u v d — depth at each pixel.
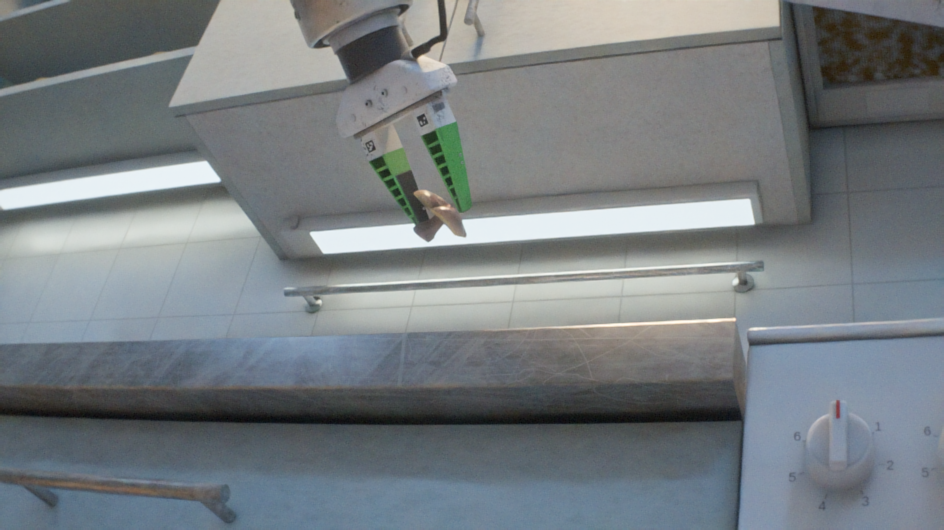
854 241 1.316
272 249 1.605
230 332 1.565
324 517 0.633
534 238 1.431
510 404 0.622
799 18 1.291
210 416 0.711
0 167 1.840
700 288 1.349
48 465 0.731
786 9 1.212
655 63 1.174
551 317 1.396
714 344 0.577
